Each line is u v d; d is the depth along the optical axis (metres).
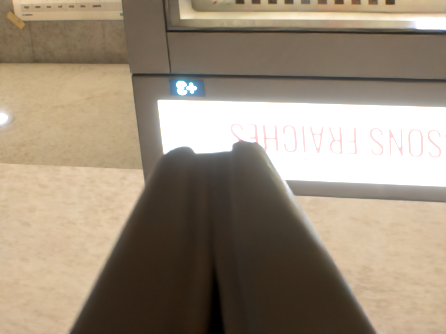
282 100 1.455
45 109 2.044
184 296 0.053
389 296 1.724
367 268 1.716
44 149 1.872
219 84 1.472
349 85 1.421
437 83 1.387
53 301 1.913
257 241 0.057
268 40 1.425
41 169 1.816
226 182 0.064
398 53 1.382
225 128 1.493
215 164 0.067
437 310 1.710
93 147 1.861
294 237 0.057
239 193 0.062
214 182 0.065
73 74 2.207
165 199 0.062
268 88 1.454
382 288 1.722
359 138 1.444
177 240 0.057
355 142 1.448
